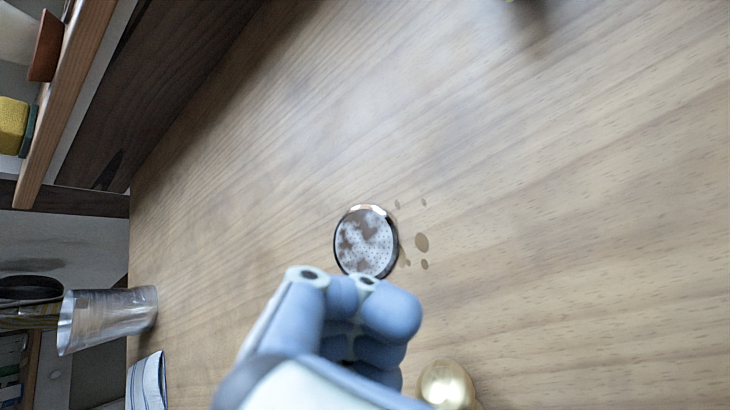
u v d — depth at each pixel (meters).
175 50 0.383
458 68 0.188
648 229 0.124
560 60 0.153
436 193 0.185
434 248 0.181
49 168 0.506
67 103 0.351
